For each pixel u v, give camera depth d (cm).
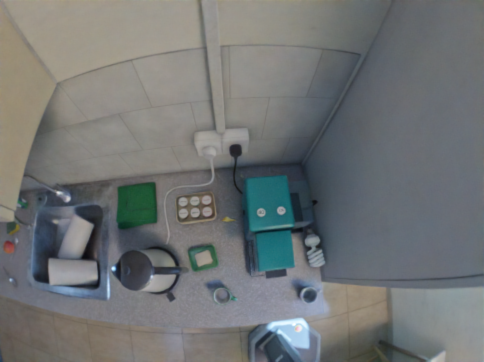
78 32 27.3
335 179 63.5
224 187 86.6
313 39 35.5
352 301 148.5
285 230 57.6
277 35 35.1
